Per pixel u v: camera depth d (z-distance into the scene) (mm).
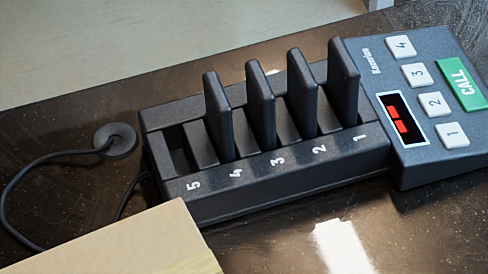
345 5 1919
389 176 1032
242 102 1030
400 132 1009
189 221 907
